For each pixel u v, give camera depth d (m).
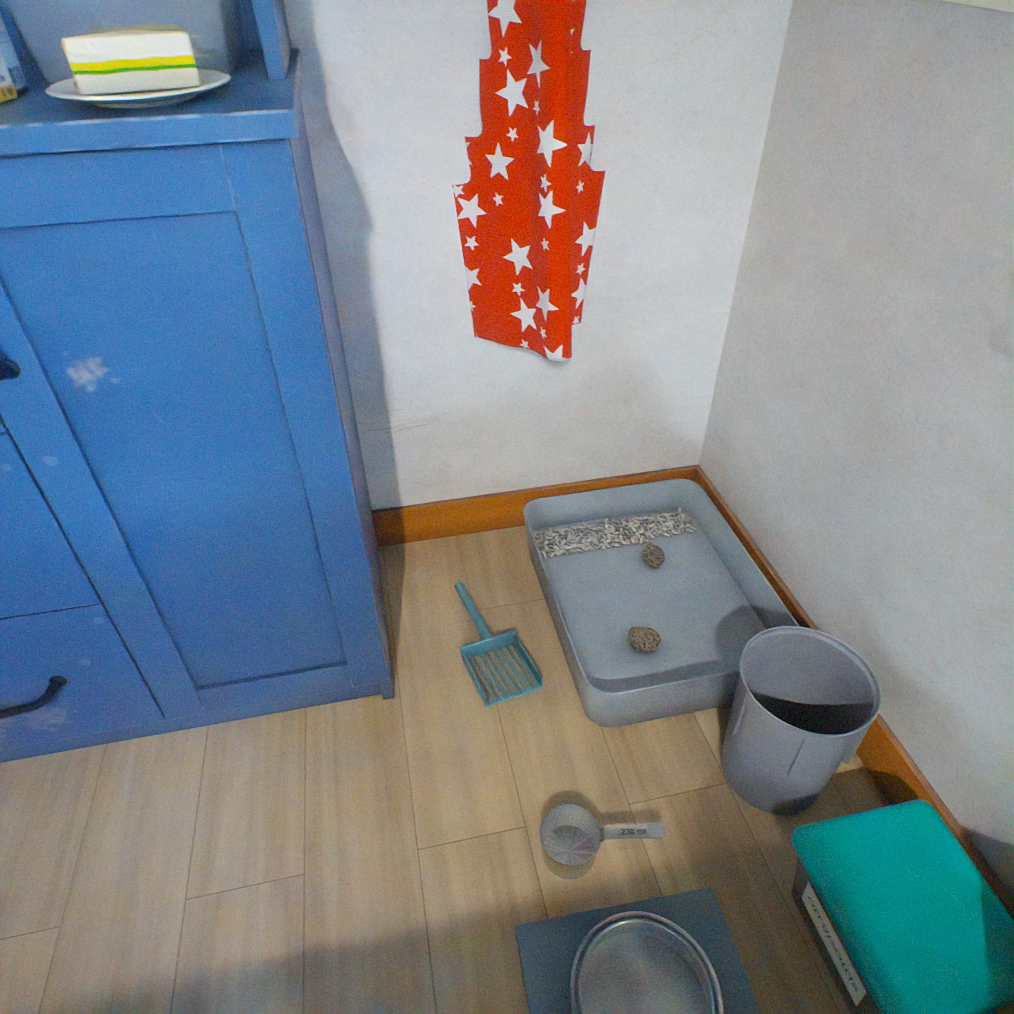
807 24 0.945
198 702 1.016
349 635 0.994
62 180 0.583
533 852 0.944
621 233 1.124
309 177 0.840
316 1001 0.816
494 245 1.056
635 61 0.975
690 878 0.915
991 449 0.753
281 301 0.682
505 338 1.131
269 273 0.664
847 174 0.910
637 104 1.010
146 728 1.076
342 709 1.121
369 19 0.884
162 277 0.654
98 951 0.859
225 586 0.902
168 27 0.690
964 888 0.778
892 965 0.721
